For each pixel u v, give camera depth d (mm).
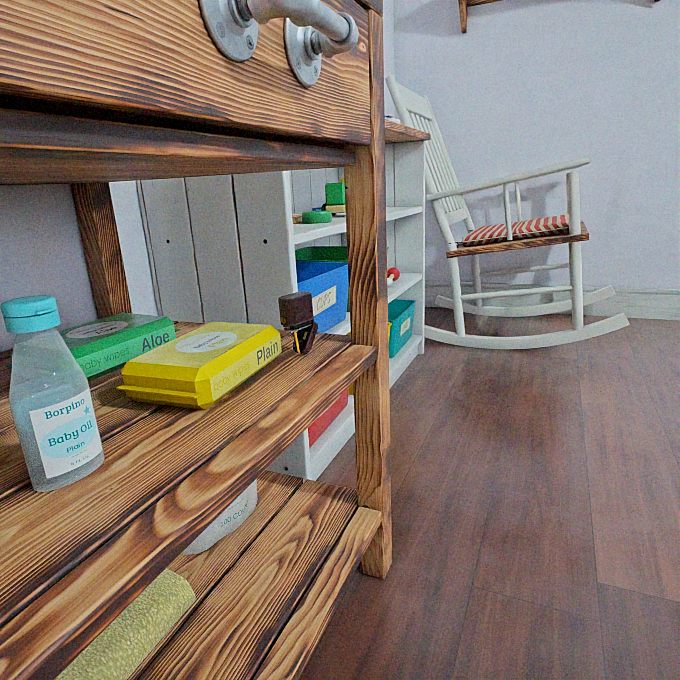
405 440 1264
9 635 258
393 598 784
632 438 1222
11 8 208
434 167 2000
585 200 2183
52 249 819
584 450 1179
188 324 855
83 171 465
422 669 667
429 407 1443
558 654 679
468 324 2255
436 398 1501
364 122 582
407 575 829
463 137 2305
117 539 326
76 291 867
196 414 505
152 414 510
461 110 2274
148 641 536
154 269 1015
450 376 1664
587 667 659
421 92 2319
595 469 1101
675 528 908
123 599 291
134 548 317
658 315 2192
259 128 391
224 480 387
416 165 1687
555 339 1810
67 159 317
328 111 492
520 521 946
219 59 333
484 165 2305
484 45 2159
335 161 568
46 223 806
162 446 444
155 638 545
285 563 678
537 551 868
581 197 2186
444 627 729
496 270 2426
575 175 1629
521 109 2176
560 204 2227
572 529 918
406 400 1497
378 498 774
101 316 903
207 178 897
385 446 760
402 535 923
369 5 562
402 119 1793
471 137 2291
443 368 1739
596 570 820
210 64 325
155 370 514
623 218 2146
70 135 260
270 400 530
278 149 452
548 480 1069
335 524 752
